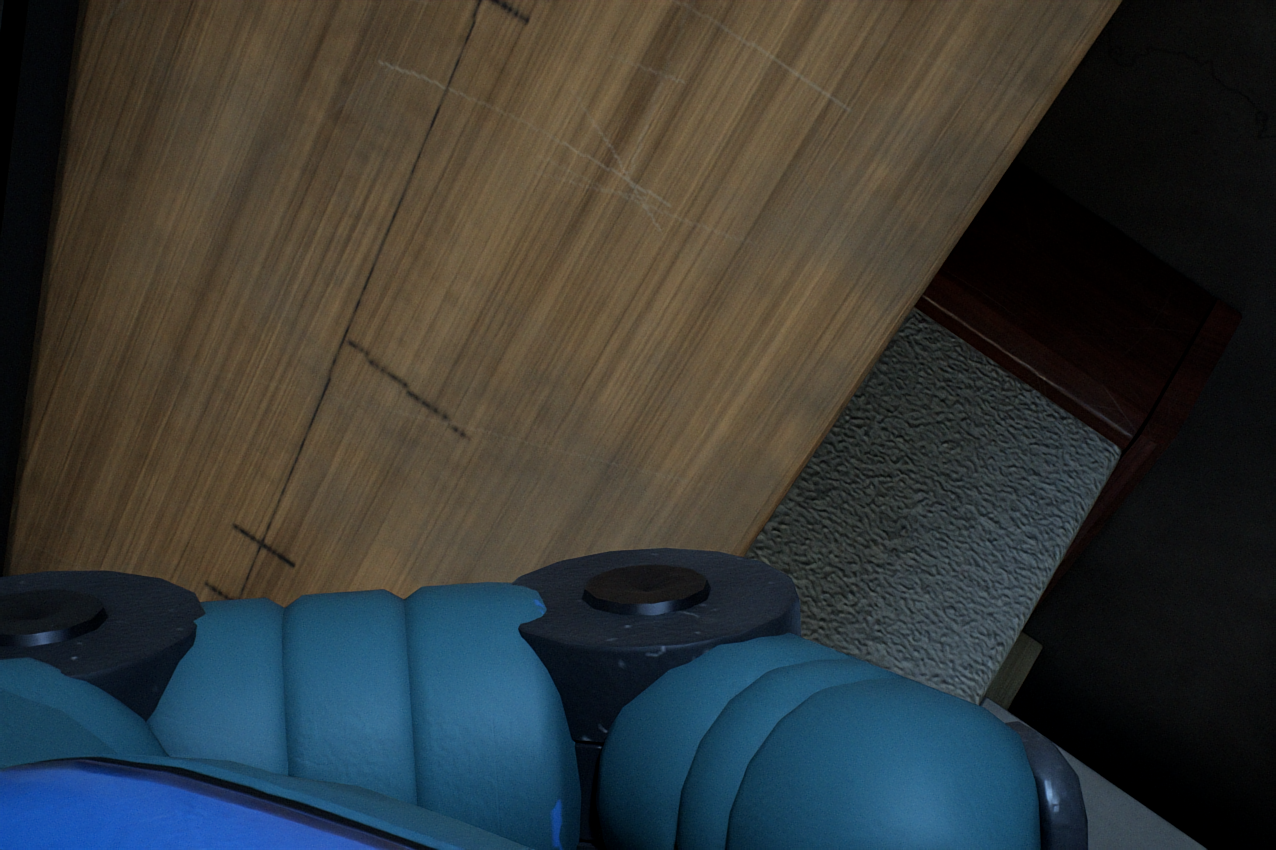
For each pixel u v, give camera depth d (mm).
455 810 150
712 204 441
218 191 485
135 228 498
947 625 1412
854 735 141
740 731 145
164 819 95
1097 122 1545
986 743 142
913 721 142
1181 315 1558
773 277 444
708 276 450
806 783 141
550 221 457
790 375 454
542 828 151
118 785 97
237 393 511
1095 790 1700
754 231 441
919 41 409
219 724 150
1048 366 1510
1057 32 398
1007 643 1421
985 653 1411
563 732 151
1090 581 1729
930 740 141
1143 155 1545
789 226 437
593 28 432
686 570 158
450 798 150
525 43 439
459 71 448
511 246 464
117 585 159
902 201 426
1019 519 1464
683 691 149
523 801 150
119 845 94
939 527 1444
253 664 151
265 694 151
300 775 150
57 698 146
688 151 437
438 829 97
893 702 143
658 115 436
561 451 485
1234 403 1611
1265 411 1605
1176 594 1706
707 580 157
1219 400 1614
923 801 139
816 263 439
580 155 447
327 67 459
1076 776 144
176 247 497
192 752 149
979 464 1475
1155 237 1571
